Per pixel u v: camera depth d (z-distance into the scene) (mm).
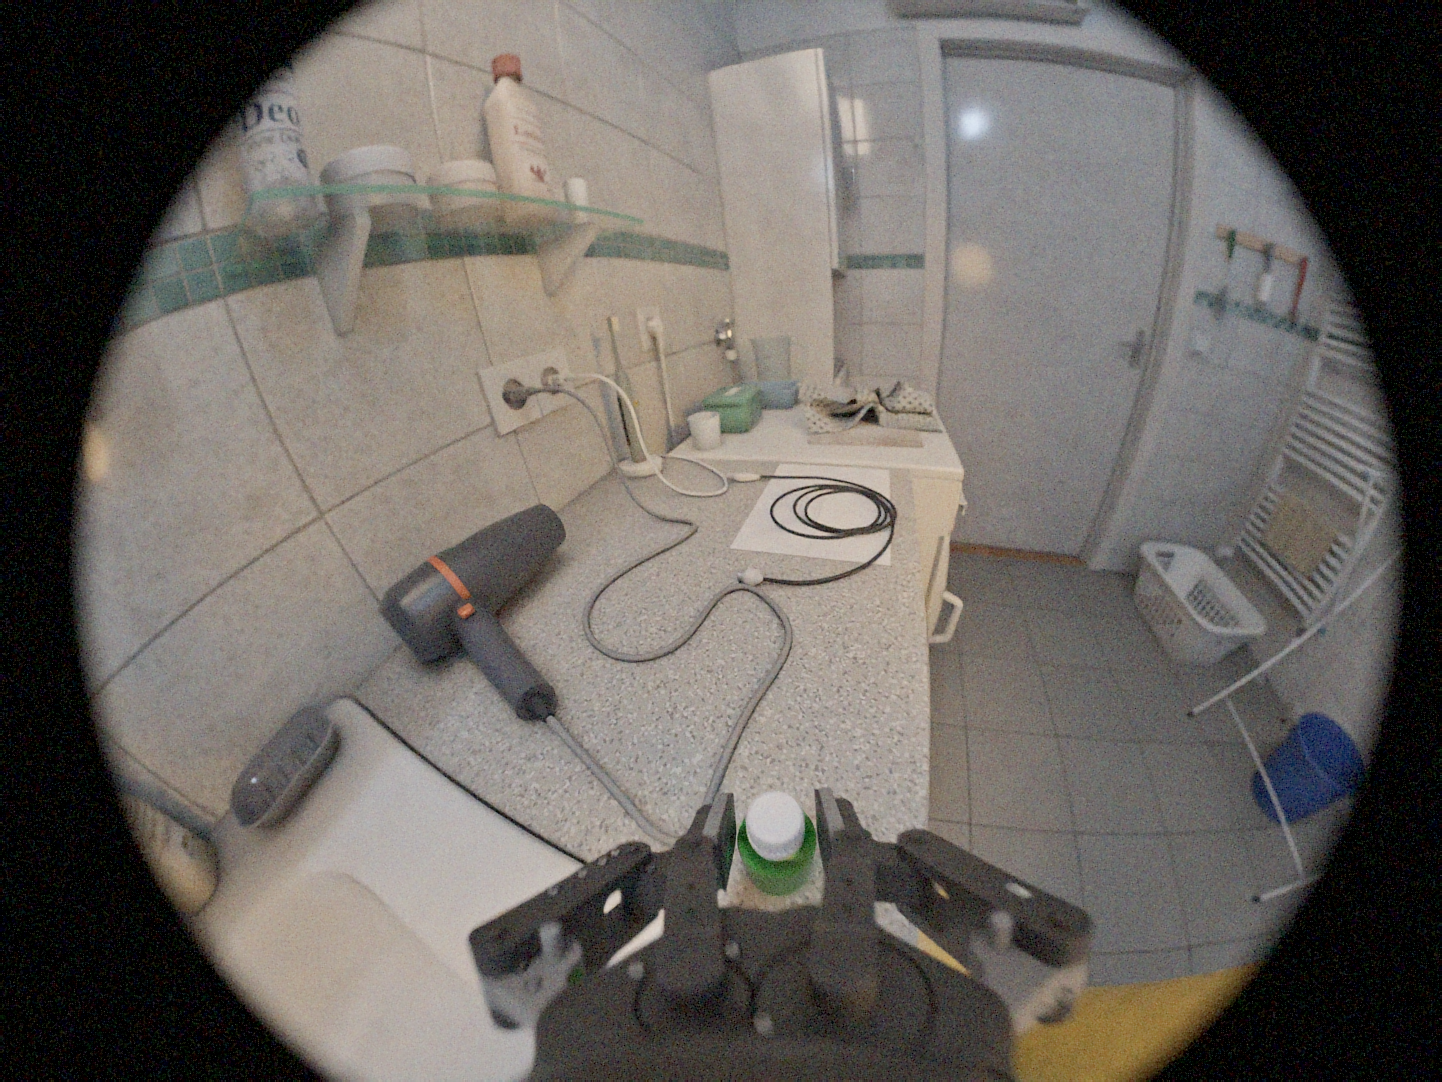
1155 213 722
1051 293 1051
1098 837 666
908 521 421
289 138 99
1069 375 1184
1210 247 645
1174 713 853
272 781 175
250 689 189
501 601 344
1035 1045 183
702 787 208
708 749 229
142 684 107
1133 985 154
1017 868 675
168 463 125
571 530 488
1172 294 814
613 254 560
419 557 350
